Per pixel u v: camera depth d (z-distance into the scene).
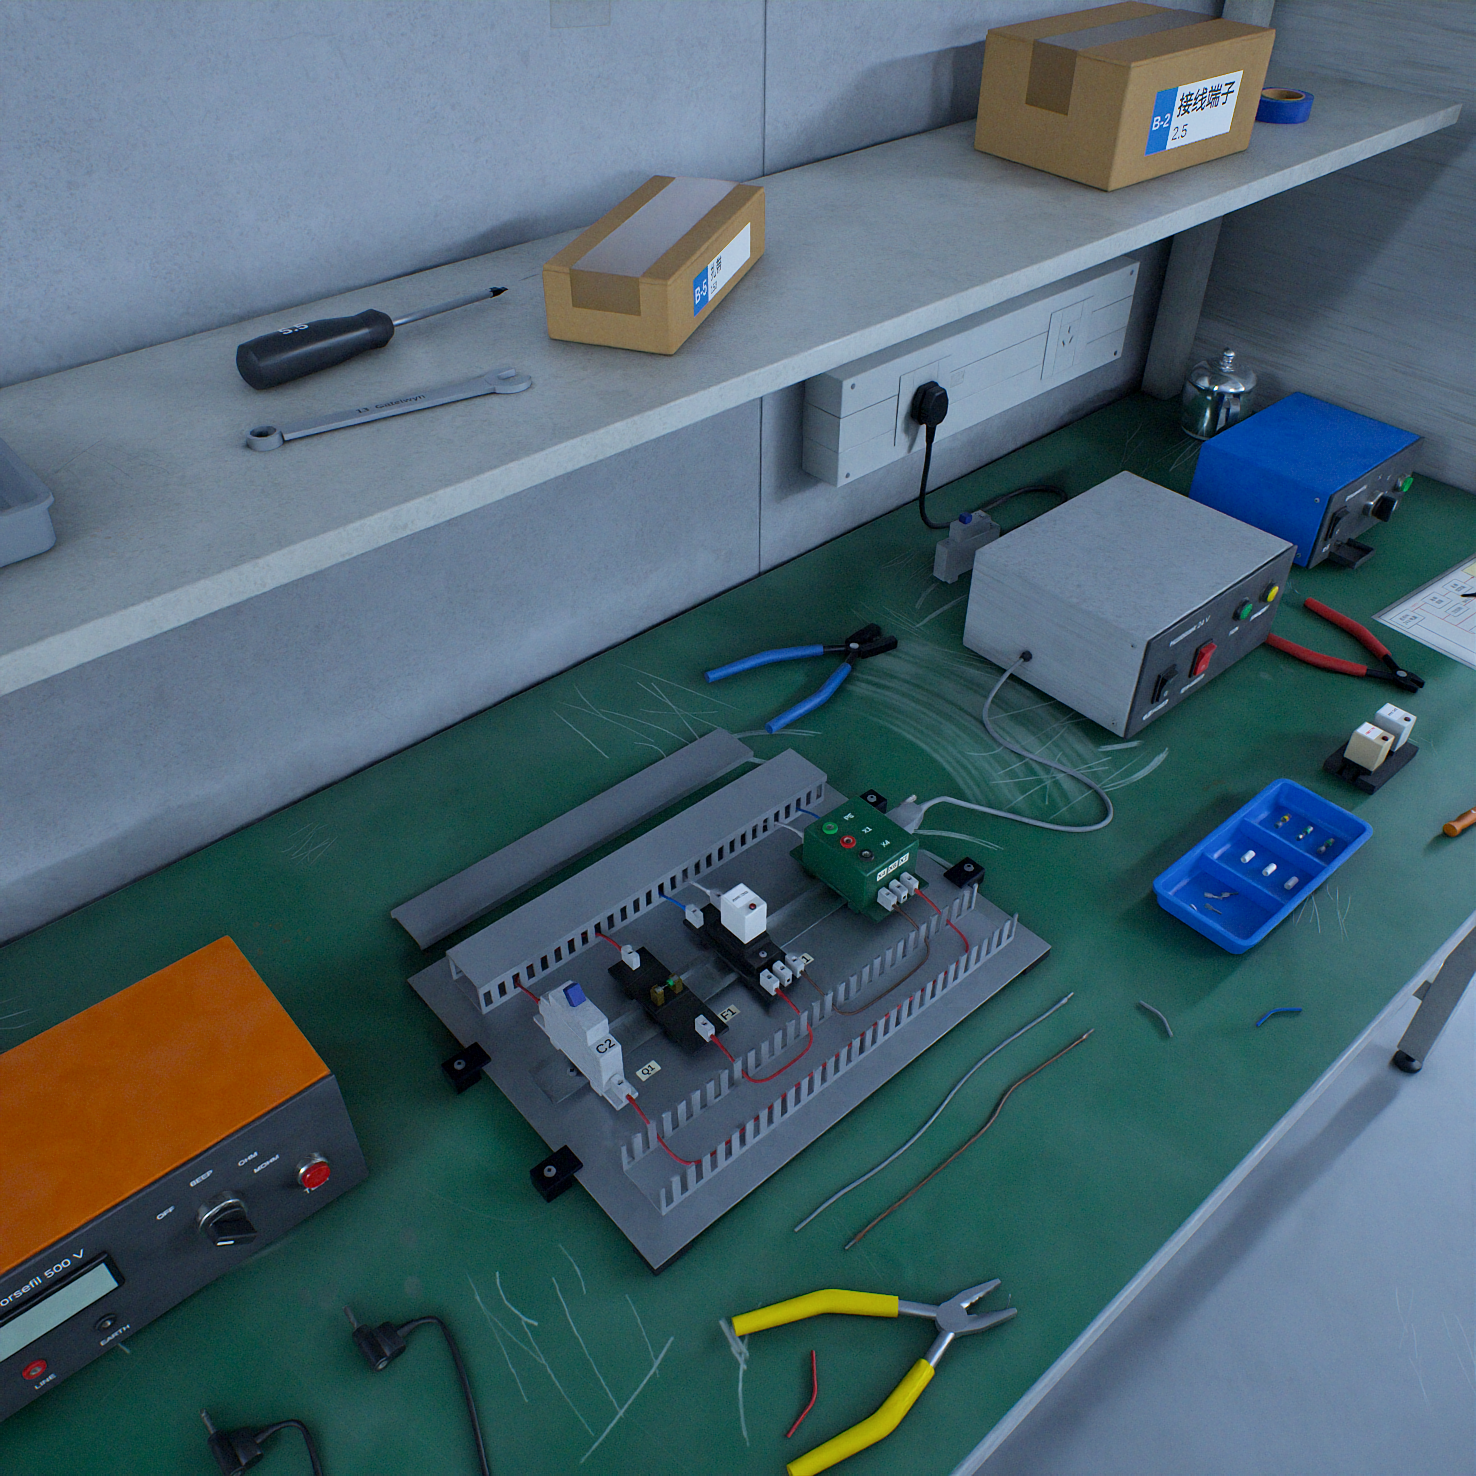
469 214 0.966
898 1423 0.720
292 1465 0.709
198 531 0.664
